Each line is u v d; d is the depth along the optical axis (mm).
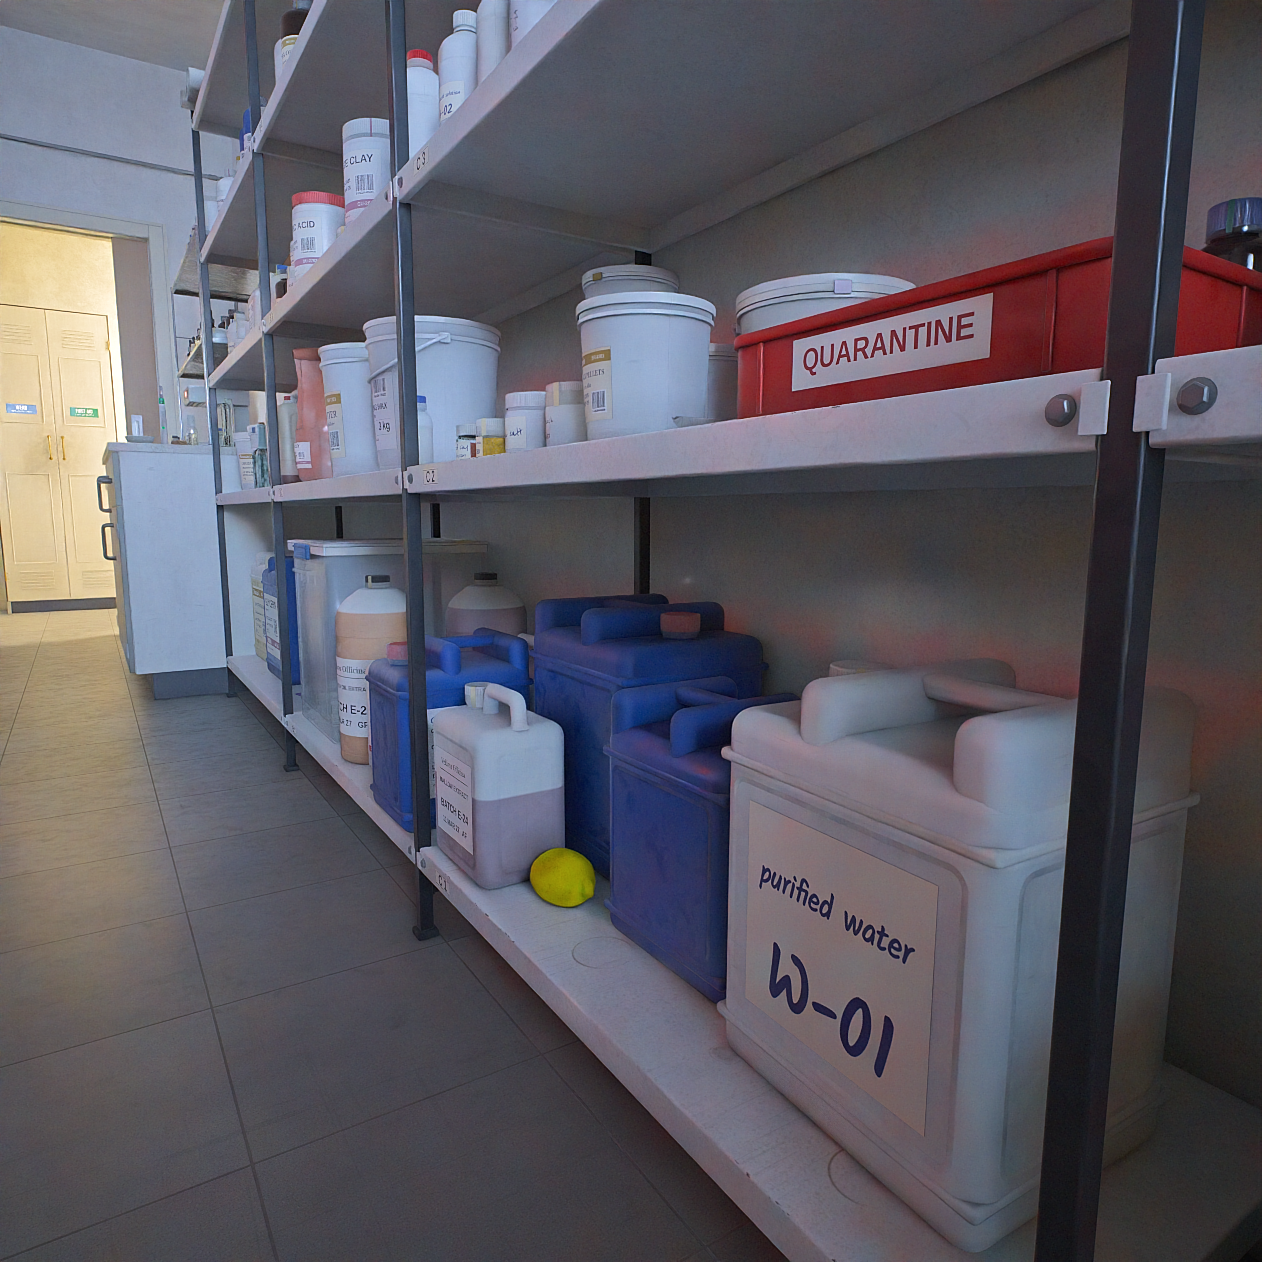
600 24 807
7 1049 1050
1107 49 800
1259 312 489
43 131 4257
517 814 1150
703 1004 891
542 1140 900
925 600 1021
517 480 918
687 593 1426
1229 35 717
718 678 1076
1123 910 415
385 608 1700
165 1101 958
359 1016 1122
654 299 759
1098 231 819
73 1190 832
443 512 2363
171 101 4534
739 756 751
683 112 982
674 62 874
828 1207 630
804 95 942
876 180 1036
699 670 1152
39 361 5490
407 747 1328
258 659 2991
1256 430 340
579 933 1041
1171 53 354
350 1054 1043
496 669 1398
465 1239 777
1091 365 431
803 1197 639
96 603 5861
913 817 585
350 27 1531
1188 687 782
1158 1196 641
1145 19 361
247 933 1342
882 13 788
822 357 583
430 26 1527
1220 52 724
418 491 1191
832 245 1103
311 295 1811
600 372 790
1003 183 898
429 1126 920
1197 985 794
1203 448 380
